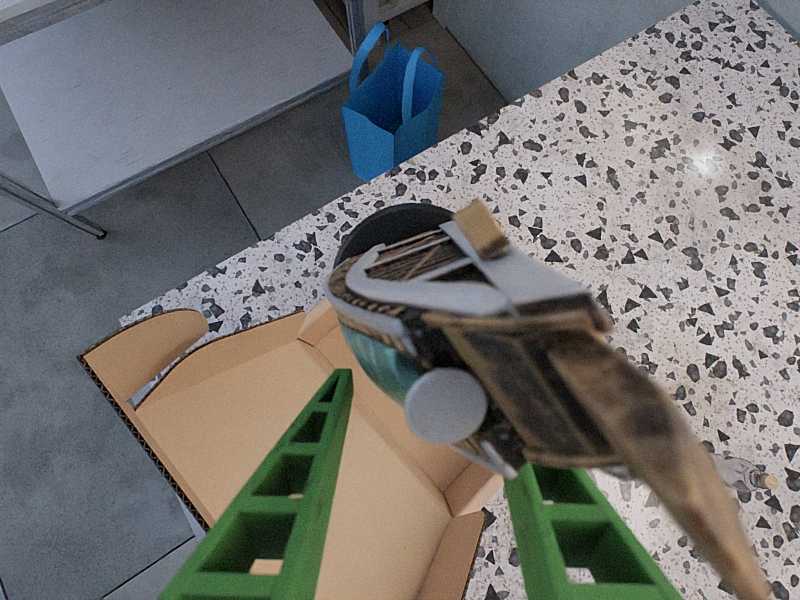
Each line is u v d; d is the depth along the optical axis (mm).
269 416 359
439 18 1787
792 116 684
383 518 361
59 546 1247
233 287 577
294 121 1660
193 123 1374
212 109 1390
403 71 1389
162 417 297
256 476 65
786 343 582
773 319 591
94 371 214
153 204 1547
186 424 305
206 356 307
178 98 1397
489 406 56
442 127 1675
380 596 308
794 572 507
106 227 1517
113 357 237
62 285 1455
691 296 596
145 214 1535
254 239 1524
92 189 1300
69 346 1401
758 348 579
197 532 500
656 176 646
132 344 245
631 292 595
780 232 628
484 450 54
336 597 286
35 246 1489
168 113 1381
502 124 662
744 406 558
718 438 546
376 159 1409
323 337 558
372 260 105
